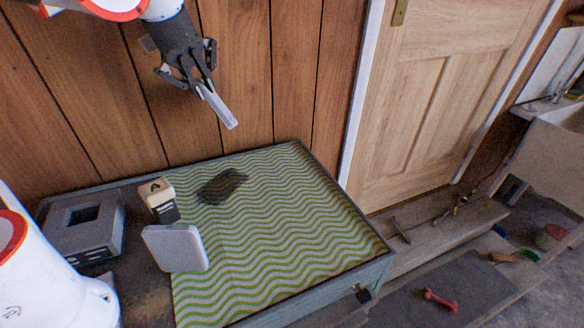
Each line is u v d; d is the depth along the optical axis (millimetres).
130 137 637
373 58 814
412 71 929
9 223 292
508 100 1338
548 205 2026
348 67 792
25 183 597
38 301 297
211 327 421
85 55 509
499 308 1231
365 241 560
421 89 1004
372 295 555
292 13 629
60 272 326
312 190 675
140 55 548
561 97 1504
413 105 1040
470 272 1367
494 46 1034
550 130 1258
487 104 1272
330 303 537
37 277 293
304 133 871
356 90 840
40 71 495
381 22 751
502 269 1389
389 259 531
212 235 558
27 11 442
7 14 435
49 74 503
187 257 456
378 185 1281
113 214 517
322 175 723
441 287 1298
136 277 482
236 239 552
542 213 1958
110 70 541
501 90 1248
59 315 324
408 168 1309
